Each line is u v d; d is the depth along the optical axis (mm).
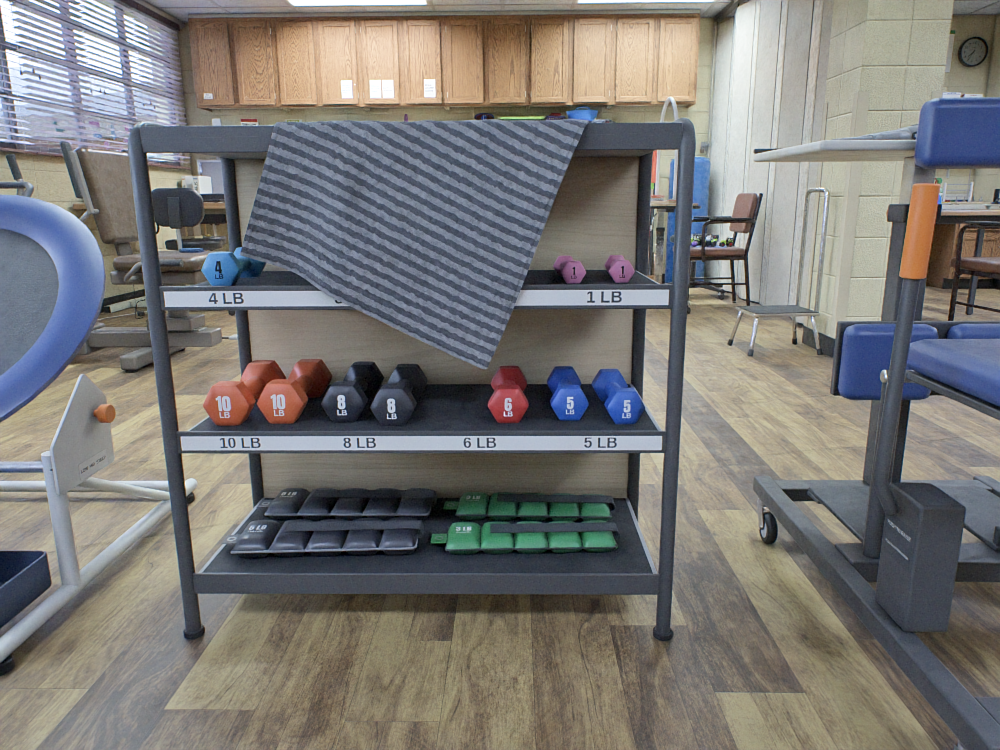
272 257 1211
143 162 1170
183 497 1306
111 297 5593
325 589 1345
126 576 1593
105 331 3703
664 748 1084
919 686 1044
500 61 6425
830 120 3783
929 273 6848
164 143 1164
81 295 1622
